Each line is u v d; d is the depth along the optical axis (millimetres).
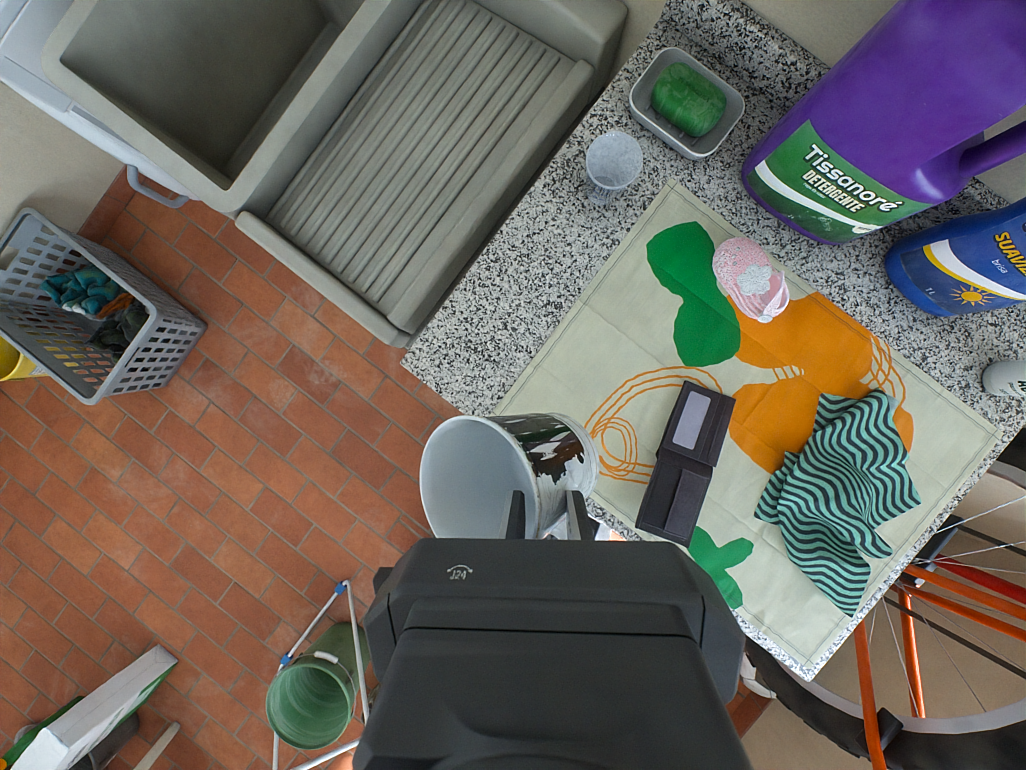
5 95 996
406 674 87
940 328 440
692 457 440
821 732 623
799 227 431
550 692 82
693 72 408
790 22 383
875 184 338
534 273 454
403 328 534
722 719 76
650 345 450
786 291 408
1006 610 499
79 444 1417
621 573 111
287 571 1400
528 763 64
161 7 583
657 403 451
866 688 569
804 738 1137
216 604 1414
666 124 441
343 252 552
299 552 1399
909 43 253
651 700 79
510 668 88
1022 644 900
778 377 446
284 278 1377
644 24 480
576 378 454
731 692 110
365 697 1035
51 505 1426
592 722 75
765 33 391
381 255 543
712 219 445
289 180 564
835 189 364
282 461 1392
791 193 398
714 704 78
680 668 86
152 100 646
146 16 575
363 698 1032
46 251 1233
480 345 458
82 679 1437
